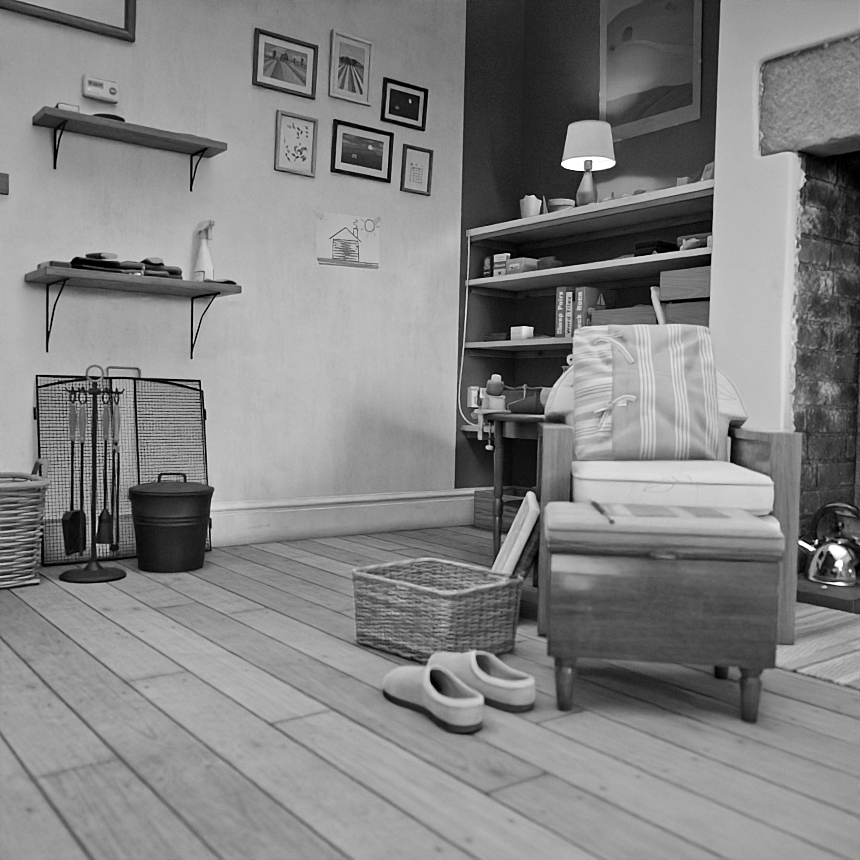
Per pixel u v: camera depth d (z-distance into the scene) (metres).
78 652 1.941
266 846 1.131
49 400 2.921
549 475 2.139
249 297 3.352
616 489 2.033
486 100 4.003
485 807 1.253
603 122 3.505
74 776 1.321
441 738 1.502
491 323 4.081
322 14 3.483
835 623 2.329
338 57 3.519
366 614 2.020
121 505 3.012
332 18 3.511
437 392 3.911
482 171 4.008
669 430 2.299
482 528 3.914
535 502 2.362
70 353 2.972
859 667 1.943
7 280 2.845
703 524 1.608
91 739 1.462
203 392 3.229
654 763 1.419
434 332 3.886
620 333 2.413
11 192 2.840
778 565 1.571
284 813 1.221
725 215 2.883
